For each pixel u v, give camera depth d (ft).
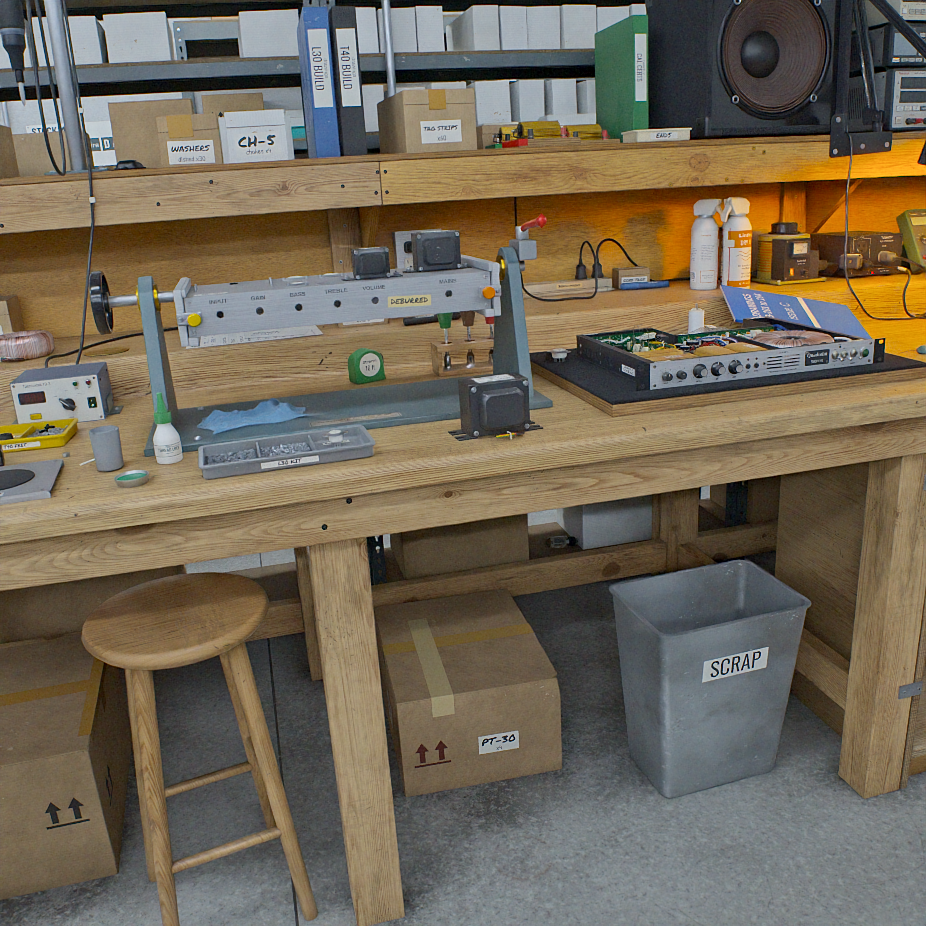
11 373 5.436
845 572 6.243
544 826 5.831
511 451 4.124
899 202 8.132
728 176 6.523
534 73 8.511
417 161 5.926
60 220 5.473
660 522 8.544
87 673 6.177
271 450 4.184
